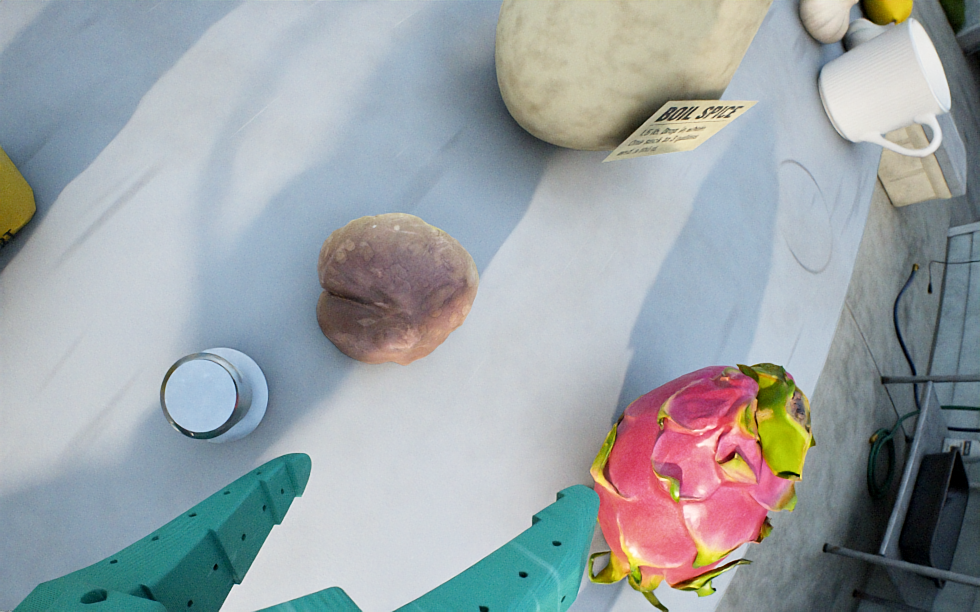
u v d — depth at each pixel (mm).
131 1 141
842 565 1643
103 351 142
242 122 160
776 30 308
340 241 139
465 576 77
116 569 77
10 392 129
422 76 188
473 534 194
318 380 172
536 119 164
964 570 1398
